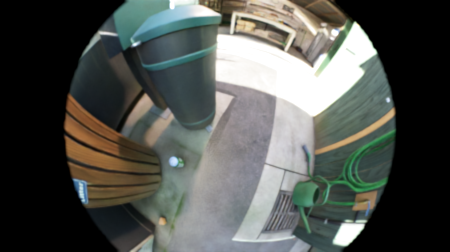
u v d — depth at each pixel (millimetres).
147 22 60
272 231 411
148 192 344
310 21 1085
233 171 597
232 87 885
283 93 970
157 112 682
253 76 1010
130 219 178
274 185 580
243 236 393
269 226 436
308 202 380
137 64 262
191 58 202
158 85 254
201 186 532
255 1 1294
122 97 454
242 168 611
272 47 1780
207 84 348
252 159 643
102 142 119
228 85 891
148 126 631
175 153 591
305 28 1585
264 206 511
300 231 324
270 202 525
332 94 591
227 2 1585
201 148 632
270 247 321
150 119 657
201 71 271
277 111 842
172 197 466
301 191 485
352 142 297
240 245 347
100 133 116
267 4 1282
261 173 609
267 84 985
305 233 265
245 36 1936
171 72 214
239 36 1847
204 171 574
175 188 497
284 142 724
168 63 181
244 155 648
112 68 219
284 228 431
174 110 407
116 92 367
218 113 752
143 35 76
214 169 588
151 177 383
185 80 262
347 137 359
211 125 706
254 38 1960
